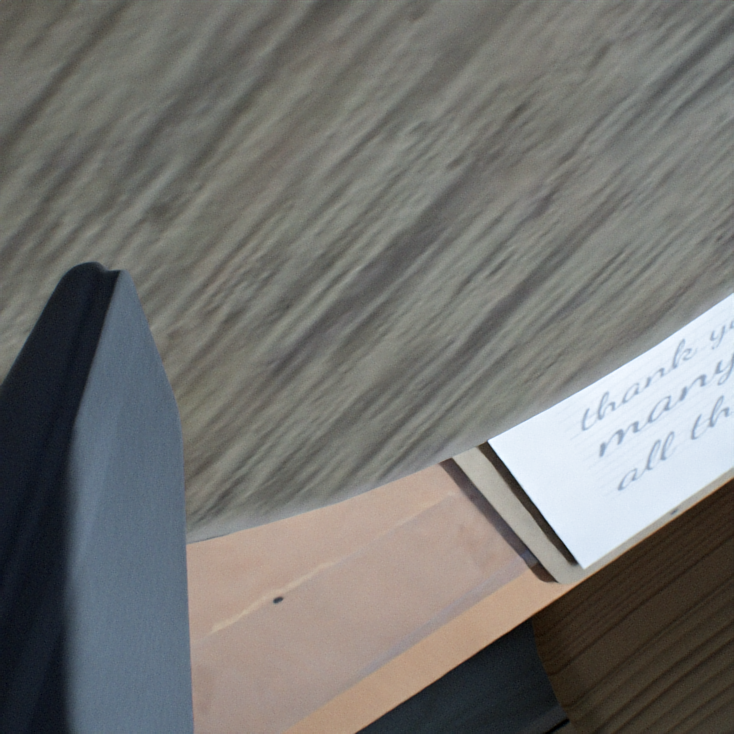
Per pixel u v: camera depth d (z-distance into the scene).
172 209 0.131
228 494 0.167
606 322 0.180
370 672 0.593
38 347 0.084
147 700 0.089
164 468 0.093
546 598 0.622
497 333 0.170
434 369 0.169
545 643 0.920
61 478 0.079
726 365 0.529
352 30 0.126
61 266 0.129
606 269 0.171
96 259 0.131
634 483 0.564
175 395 0.150
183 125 0.124
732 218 0.177
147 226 0.131
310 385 0.160
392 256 0.151
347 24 0.125
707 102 0.157
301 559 0.500
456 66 0.135
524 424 0.490
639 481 0.565
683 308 0.186
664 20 0.144
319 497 0.177
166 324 0.142
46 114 0.116
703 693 0.905
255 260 0.141
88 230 0.128
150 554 0.090
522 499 0.536
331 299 0.151
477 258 0.158
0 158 0.117
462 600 0.584
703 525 0.935
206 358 0.148
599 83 0.147
